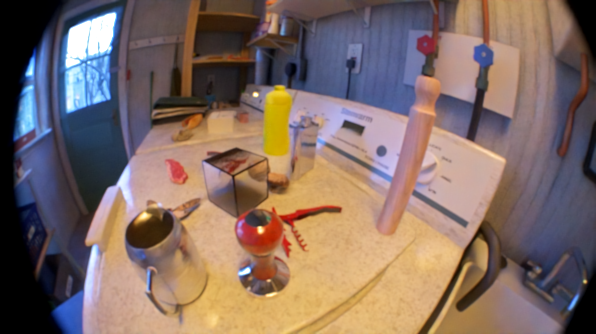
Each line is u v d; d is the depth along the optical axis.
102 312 0.055
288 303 0.157
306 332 0.143
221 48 1.355
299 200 0.330
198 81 1.368
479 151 0.239
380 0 0.411
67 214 0.553
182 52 1.153
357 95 0.628
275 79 1.116
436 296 0.163
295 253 0.223
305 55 0.825
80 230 0.670
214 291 0.151
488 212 0.316
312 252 0.228
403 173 0.225
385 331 0.132
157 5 0.768
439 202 0.284
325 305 0.159
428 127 0.194
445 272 0.196
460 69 0.311
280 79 1.062
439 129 0.307
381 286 0.188
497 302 0.184
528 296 0.123
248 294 0.157
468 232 0.232
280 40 0.802
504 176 0.276
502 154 0.276
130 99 1.003
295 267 0.203
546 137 0.163
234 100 1.598
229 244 0.217
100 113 0.820
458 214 0.252
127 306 0.085
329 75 0.721
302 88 0.892
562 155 0.119
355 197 0.358
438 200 0.286
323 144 0.529
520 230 0.230
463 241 0.236
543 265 0.143
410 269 0.210
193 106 0.807
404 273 0.204
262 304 0.151
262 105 0.911
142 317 0.085
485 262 0.255
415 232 0.273
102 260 0.109
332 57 0.685
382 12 0.449
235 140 0.593
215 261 0.187
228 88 1.573
